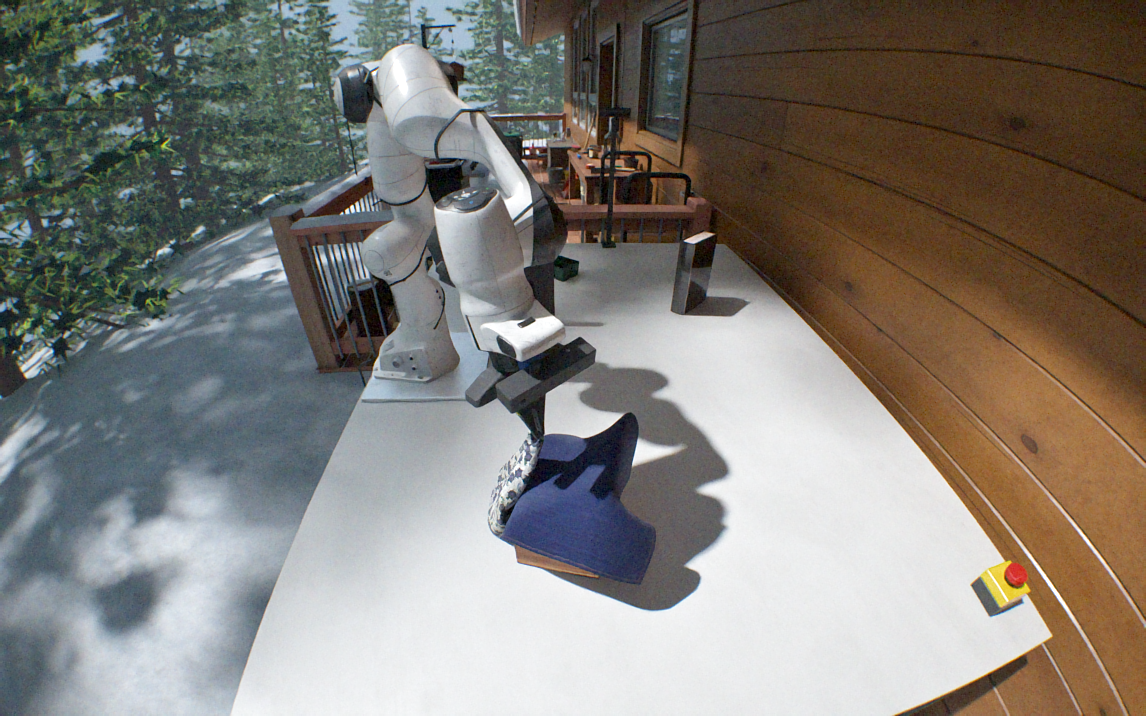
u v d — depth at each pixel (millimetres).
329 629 536
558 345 581
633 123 3616
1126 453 425
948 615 522
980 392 765
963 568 586
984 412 753
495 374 525
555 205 545
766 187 1626
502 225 438
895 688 447
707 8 1893
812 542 668
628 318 1317
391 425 910
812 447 858
